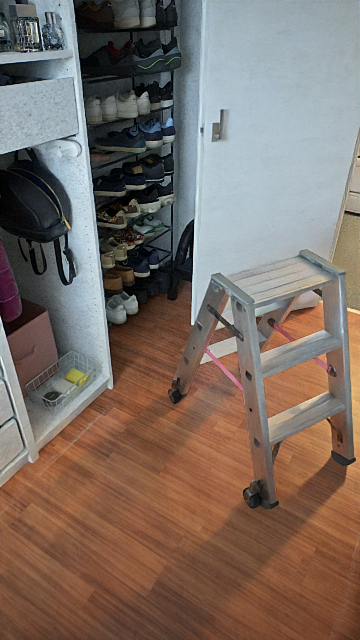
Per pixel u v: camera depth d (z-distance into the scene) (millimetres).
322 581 1410
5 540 1502
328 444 1858
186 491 1666
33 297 2064
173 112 2577
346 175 2241
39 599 1354
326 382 2170
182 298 2781
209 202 2077
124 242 2412
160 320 2580
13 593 1367
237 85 1816
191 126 2634
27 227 1566
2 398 1501
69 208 1637
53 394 1918
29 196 1470
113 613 1326
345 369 1600
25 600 1351
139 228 2566
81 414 1973
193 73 2469
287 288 1437
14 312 1428
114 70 1907
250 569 1437
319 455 1811
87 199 1565
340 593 1382
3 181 1480
